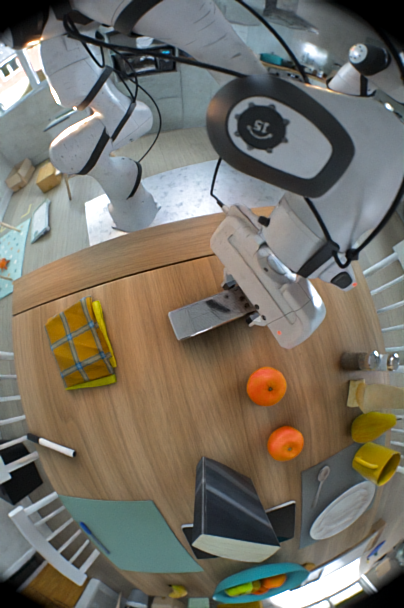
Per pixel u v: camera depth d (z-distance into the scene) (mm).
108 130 254
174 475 259
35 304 335
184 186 636
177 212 606
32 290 342
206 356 309
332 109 56
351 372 293
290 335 228
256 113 75
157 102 1141
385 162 60
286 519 210
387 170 62
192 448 273
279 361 305
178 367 306
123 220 544
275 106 65
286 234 155
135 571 152
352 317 318
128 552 183
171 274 342
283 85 55
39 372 301
